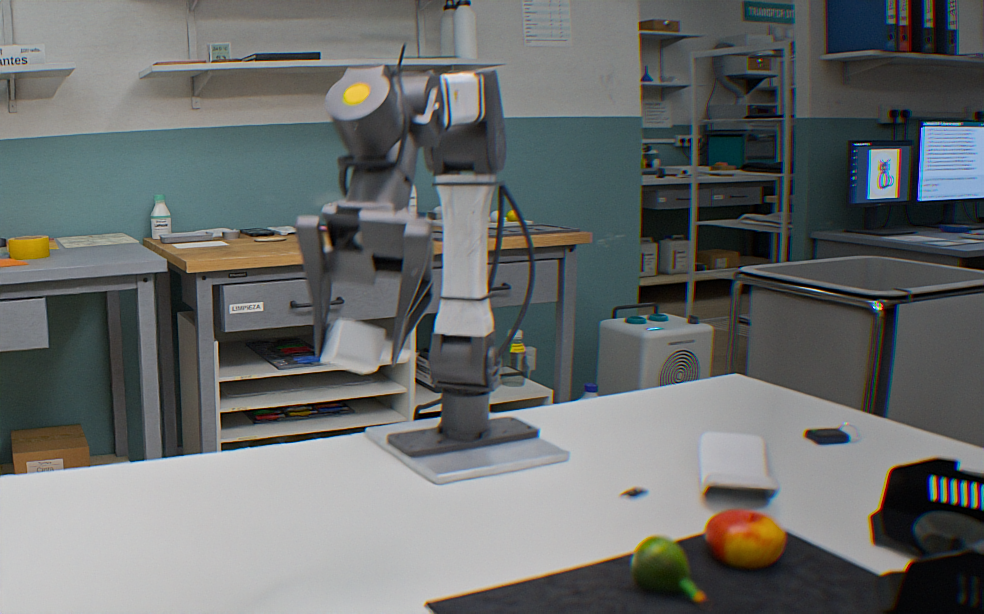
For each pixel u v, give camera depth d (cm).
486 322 100.0
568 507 86.5
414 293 69.4
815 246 303.4
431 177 283.2
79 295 277.7
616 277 297.2
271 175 277.5
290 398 232.2
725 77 555.5
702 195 502.7
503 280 224.6
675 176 525.6
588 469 95.9
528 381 246.5
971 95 304.7
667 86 556.5
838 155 300.7
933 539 61.3
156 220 266.6
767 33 571.8
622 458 97.8
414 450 102.6
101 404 284.5
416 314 73.5
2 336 204.0
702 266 531.9
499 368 101.8
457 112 88.6
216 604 75.2
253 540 87.4
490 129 94.7
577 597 67.9
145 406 211.3
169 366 277.0
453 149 98.2
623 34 281.9
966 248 238.4
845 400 156.1
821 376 162.6
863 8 270.5
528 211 289.0
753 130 571.6
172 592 78.0
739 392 116.5
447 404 105.4
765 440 96.8
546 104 283.2
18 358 279.1
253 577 79.5
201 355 220.0
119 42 265.5
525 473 97.1
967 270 160.8
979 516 64.7
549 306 296.0
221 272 217.4
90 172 271.5
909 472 69.3
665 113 572.5
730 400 113.5
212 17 267.0
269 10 268.4
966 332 143.9
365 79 71.7
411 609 70.8
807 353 166.4
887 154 284.7
